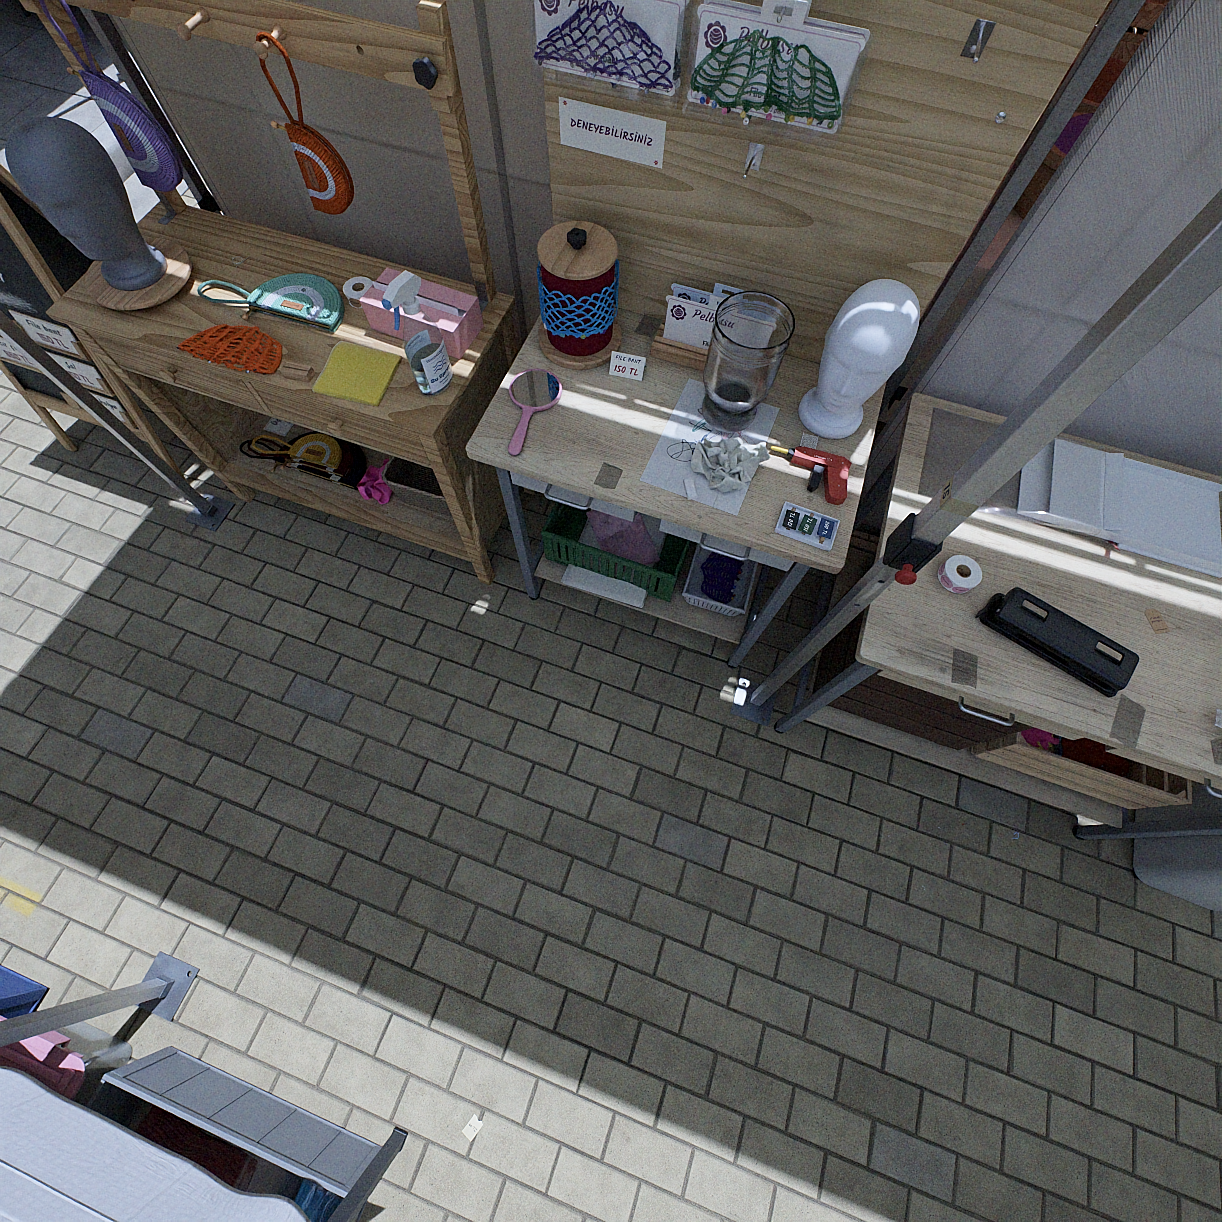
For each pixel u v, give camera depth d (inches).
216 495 81.98
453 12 42.17
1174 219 38.41
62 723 69.42
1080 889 64.60
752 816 66.76
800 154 39.02
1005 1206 53.97
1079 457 49.16
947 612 44.64
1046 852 65.84
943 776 68.87
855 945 61.94
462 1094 56.45
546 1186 54.04
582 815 66.49
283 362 51.52
